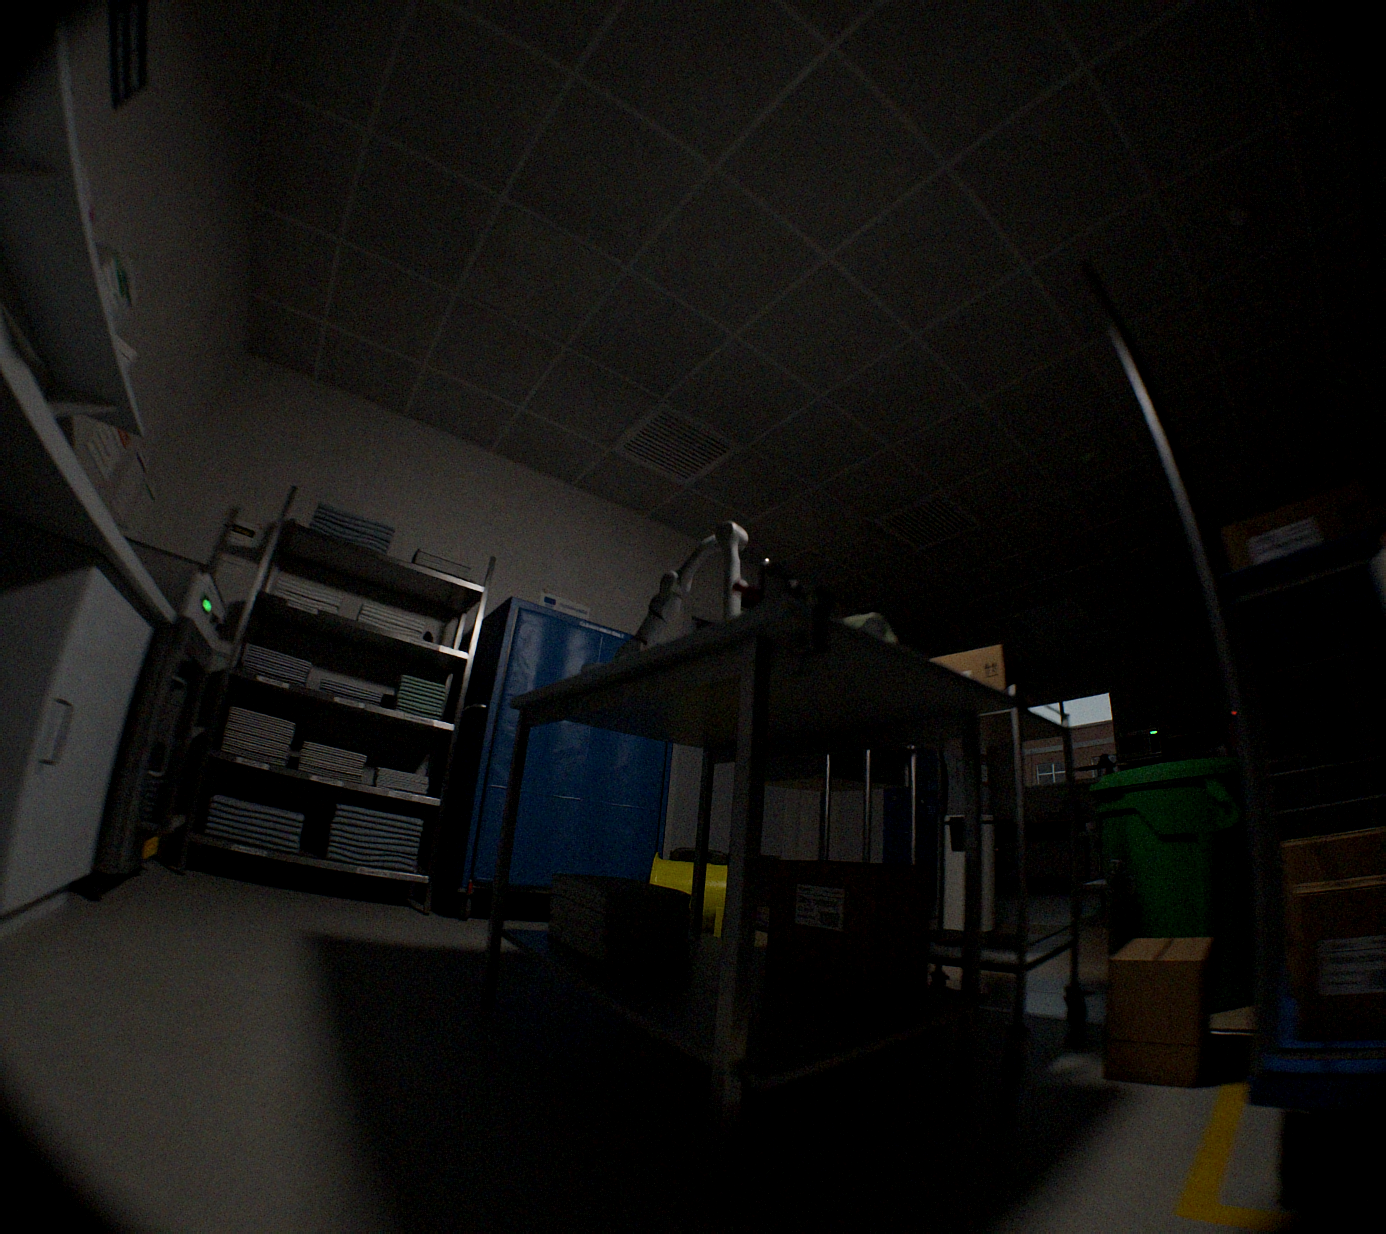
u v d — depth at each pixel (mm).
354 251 2115
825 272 2173
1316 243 1404
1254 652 964
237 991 901
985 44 1222
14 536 731
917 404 2837
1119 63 1142
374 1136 570
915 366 2594
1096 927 2583
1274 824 533
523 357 2764
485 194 1902
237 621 2398
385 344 2669
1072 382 2494
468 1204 475
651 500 3968
